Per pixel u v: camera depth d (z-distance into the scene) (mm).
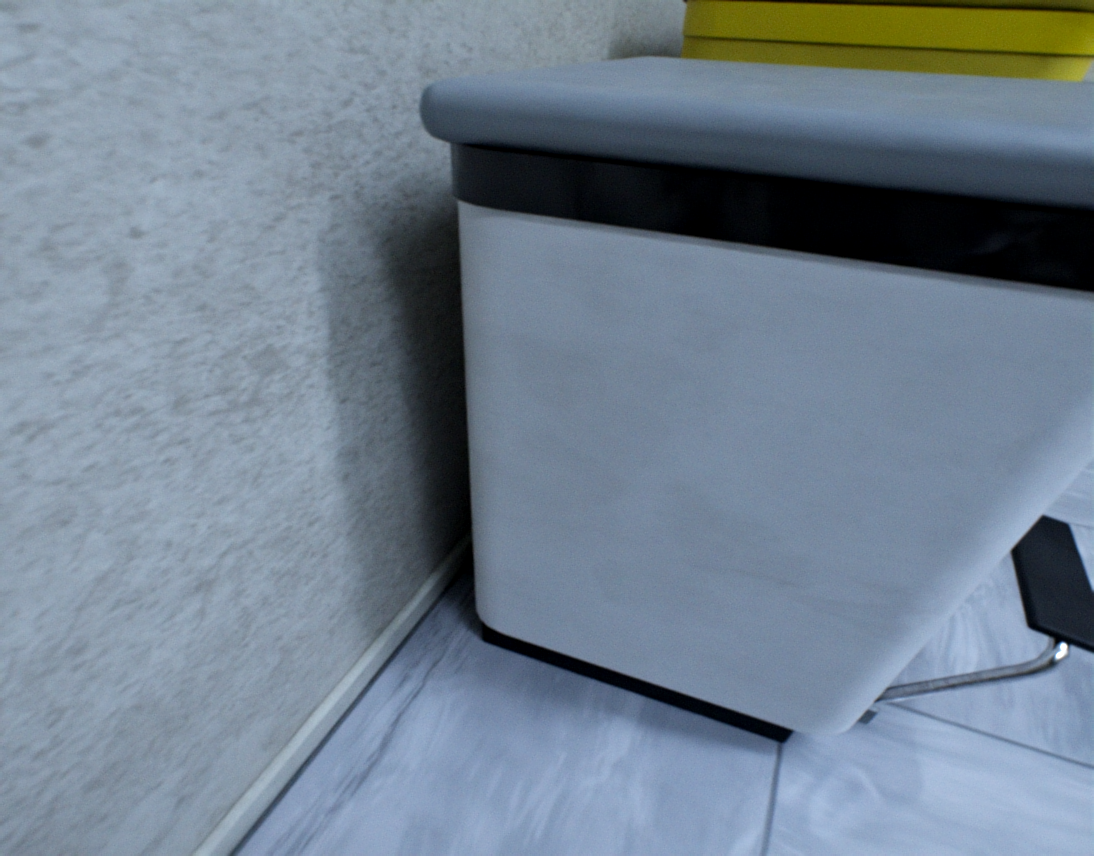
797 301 224
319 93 249
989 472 239
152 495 240
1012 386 216
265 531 308
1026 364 210
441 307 391
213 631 297
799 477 272
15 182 168
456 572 546
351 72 261
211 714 317
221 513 277
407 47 286
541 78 237
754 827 386
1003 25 399
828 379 238
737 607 341
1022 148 173
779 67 356
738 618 347
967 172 180
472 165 235
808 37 437
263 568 316
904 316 214
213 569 284
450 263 383
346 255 295
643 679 423
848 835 385
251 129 227
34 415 191
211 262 230
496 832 378
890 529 272
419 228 342
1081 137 169
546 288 257
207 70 205
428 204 342
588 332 264
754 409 258
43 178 173
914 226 194
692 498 302
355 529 385
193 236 220
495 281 264
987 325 206
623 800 397
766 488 282
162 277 214
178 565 264
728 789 405
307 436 314
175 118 201
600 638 409
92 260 192
